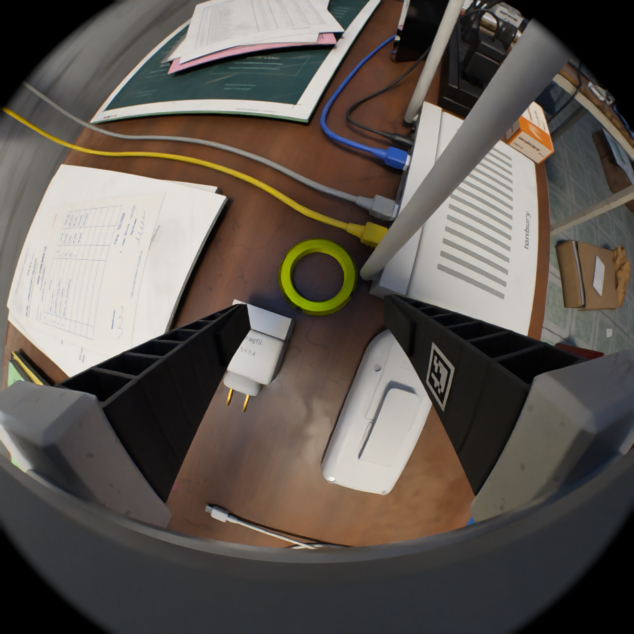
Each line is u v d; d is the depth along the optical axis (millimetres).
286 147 196
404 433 151
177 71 195
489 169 155
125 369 51
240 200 193
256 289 189
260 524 177
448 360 50
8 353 193
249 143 197
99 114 195
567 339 895
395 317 85
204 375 64
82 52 133
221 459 182
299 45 180
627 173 733
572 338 894
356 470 159
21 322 177
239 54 193
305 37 177
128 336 172
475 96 160
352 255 189
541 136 163
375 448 151
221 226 192
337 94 195
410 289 152
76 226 180
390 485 157
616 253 761
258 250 190
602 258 783
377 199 163
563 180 945
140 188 180
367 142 195
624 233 915
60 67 120
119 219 178
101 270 176
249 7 187
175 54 181
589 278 781
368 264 144
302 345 186
